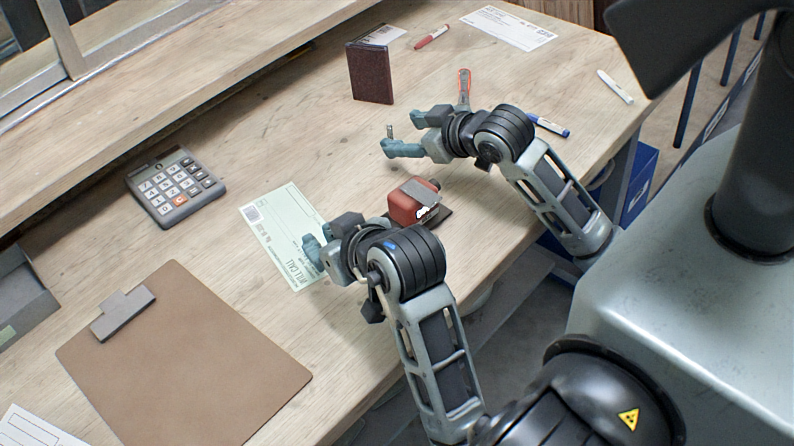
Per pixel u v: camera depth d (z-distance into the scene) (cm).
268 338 77.3
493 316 159.7
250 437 67.6
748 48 267.9
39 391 73.8
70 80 105.5
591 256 83.9
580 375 38.8
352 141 105.2
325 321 78.9
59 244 94.0
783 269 38.1
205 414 70.0
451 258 84.5
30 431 69.3
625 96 105.9
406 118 108.5
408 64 121.5
